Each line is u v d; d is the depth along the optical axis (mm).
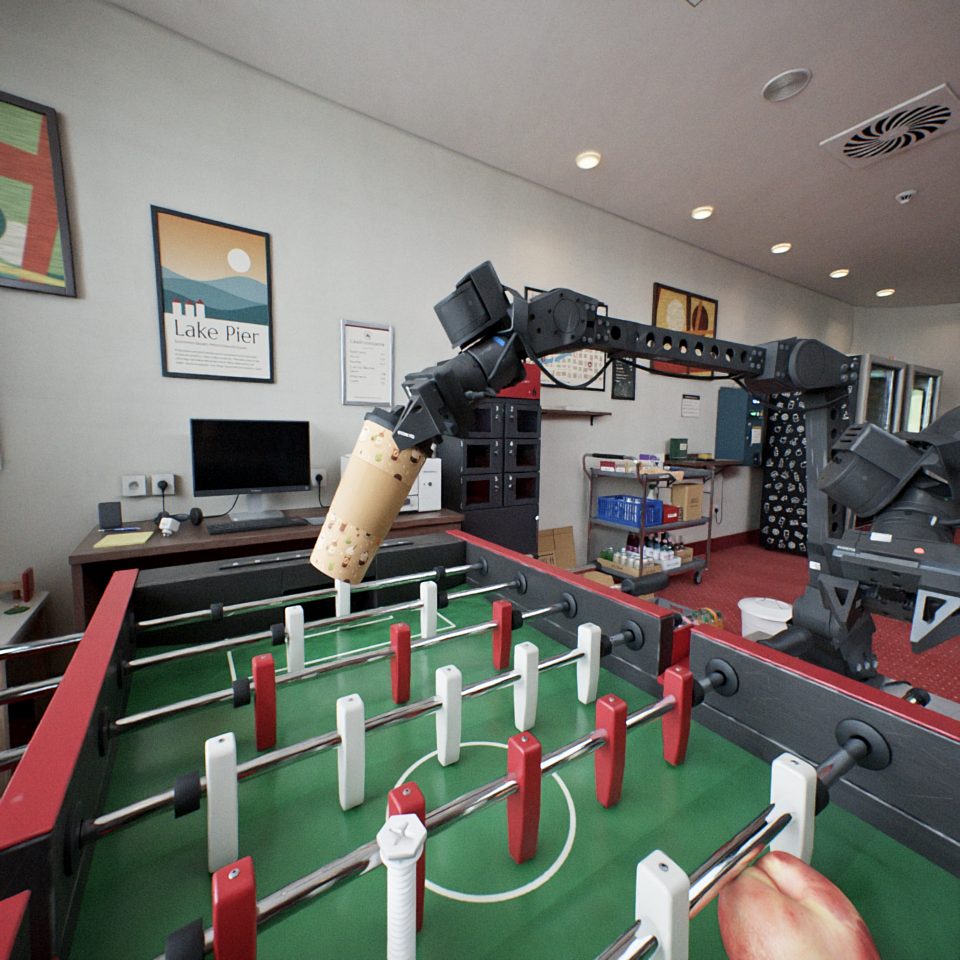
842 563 463
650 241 4034
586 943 371
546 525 3654
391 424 463
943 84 2443
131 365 2150
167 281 2191
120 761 564
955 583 401
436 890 409
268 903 310
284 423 2343
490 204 3122
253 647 849
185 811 399
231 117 2283
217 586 867
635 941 290
